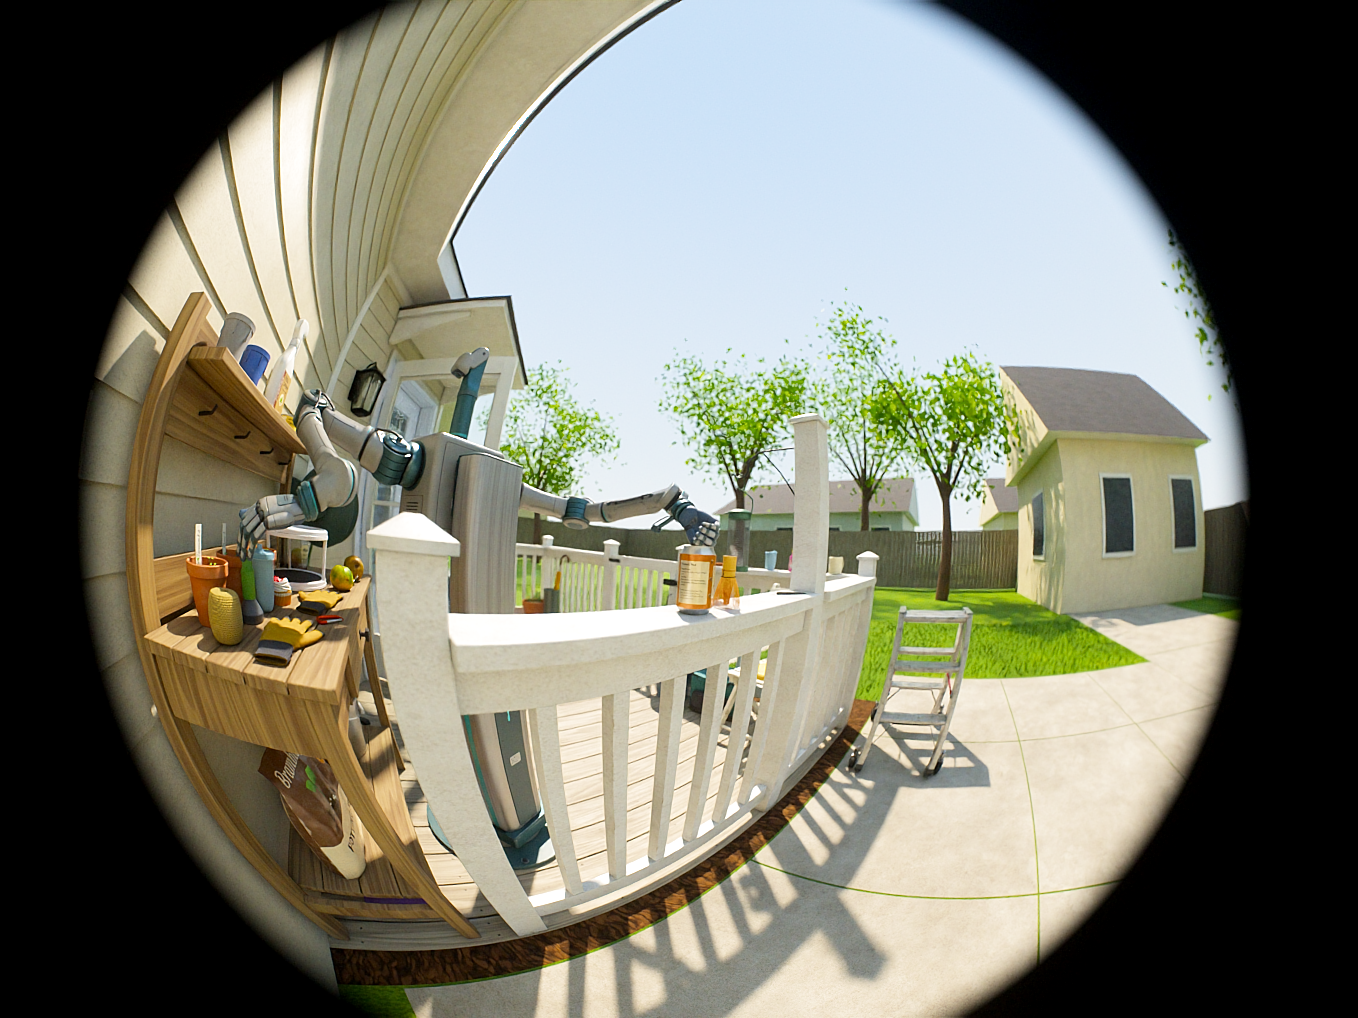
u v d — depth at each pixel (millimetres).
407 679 264
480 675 353
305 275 260
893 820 604
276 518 218
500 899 220
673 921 340
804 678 955
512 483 778
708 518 892
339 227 267
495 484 719
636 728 1680
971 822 333
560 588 3877
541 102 357
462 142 408
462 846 233
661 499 974
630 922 329
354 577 695
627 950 207
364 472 1451
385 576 263
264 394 264
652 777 1195
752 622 668
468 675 342
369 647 786
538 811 716
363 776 197
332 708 190
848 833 634
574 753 1328
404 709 252
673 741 588
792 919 280
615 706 498
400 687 255
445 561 316
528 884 417
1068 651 1015
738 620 633
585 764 1246
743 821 853
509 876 261
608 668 491
